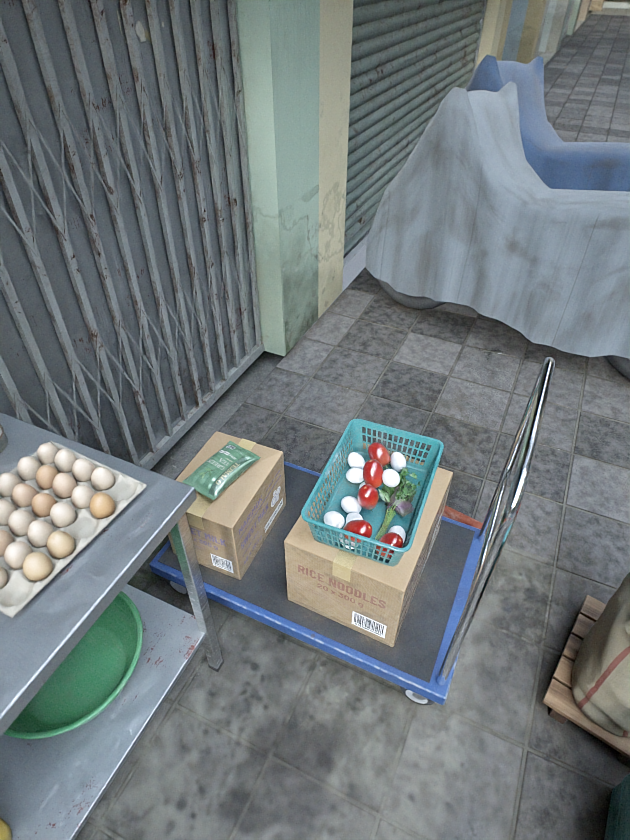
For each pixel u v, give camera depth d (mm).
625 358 2534
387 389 2542
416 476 1474
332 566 1325
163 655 1366
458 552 1665
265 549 1667
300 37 2025
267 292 2531
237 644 1615
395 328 2947
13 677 797
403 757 1395
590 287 2318
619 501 2042
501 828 1285
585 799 1330
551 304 2441
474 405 2457
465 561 1641
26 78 1264
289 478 1887
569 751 1409
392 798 1328
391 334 2898
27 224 1347
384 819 1299
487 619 1682
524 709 1485
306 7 2004
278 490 1686
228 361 2514
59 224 1432
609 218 2161
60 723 1243
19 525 948
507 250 2437
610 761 1393
